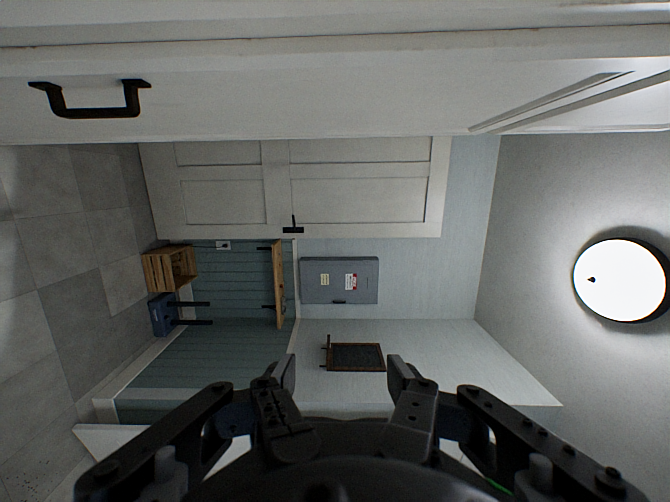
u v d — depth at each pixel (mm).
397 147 1658
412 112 417
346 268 1942
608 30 212
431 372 1536
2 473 1002
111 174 1500
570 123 516
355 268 1940
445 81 291
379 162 1688
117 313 1536
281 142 1658
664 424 896
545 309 1400
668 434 885
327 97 339
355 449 75
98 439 1287
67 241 1251
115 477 65
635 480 984
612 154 1059
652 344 929
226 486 63
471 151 1797
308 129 536
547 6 188
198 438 91
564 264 1283
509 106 392
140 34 214
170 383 1481
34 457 1109
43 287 1147
